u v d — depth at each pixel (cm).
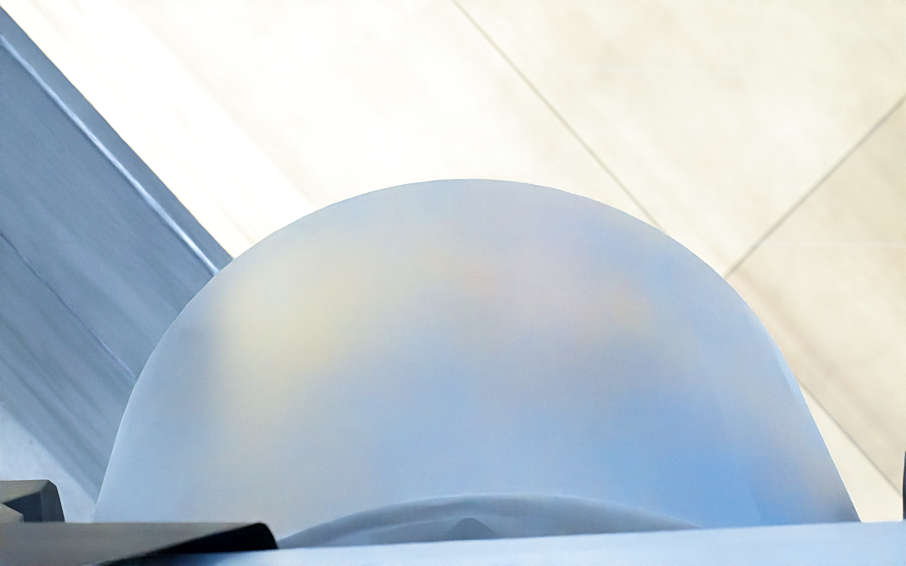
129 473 12.5
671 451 10.7
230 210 27.2
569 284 12.7
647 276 13.4
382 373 11.4
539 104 26.3
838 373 26.7
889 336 26.9
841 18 27.2
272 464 10.8
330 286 12.9
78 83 28.6
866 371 26.7
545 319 12.0
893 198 27.1
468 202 14.0
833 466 13.0
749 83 26.8
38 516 12.5
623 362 11.7
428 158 26.0
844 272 26.8
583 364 11.5
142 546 7.2
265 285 13.6
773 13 27.0
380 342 11.8
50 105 43.0
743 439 11.4
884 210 27.0
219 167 26.0
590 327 12.1
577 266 13.0
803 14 27.1
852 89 27.1
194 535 7.6
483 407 10.8
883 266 26.9
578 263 13.1
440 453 10.3
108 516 12.3
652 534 8.0
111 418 72.9
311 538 9.9
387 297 12.5
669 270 13.7
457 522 10.0
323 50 25.9
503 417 10.7
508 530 10.1
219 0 25.7
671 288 13.4
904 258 27.0
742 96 26.8
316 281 13.1
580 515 9.9
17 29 40.2
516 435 10.5
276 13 25.8
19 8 28.1
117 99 27.5
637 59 26.6
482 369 11.3
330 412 11.1
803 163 26.9
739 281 26.6
